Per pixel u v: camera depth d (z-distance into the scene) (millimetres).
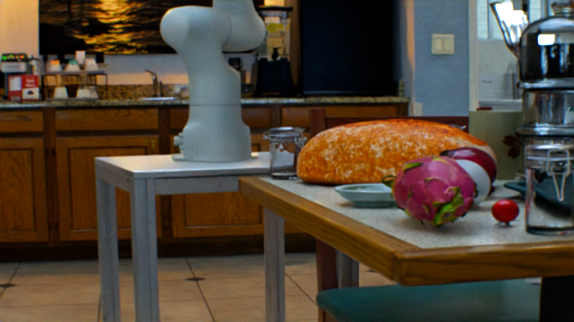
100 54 4430
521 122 1299
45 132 4037
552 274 705
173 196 4160
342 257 1767
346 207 987
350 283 1787
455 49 4277
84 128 4051
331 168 1216
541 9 8348
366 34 4359
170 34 1777
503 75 8158
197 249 4301
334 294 1579
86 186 4079
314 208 976
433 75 4268
